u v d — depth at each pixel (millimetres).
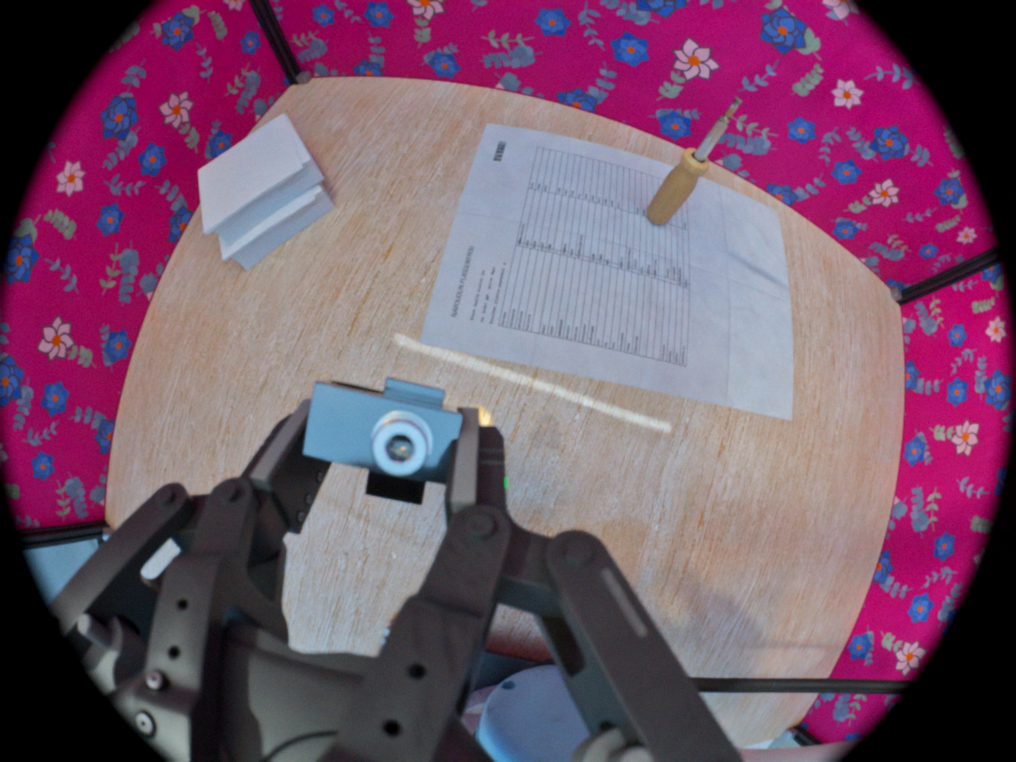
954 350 223
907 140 147
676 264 338
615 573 54
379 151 354
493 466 84
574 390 312
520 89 369
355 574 277
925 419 269
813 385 321
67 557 813
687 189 272
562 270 331
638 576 283
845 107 179
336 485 291
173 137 243
